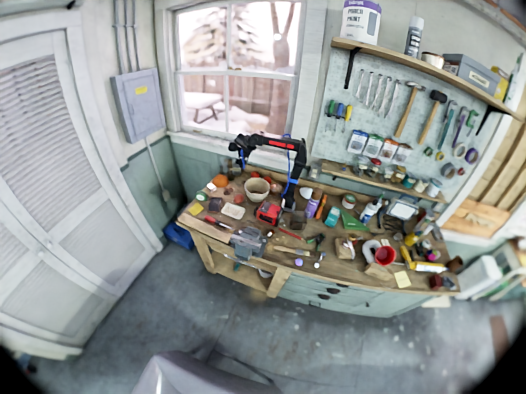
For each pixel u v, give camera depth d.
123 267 1.120
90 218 0.834
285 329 1.037
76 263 0.694
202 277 1.401
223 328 1.031
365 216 0.917
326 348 0.867
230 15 0.855
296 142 0.796
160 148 1.450
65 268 0.609
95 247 0.865
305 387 0.614
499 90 0.299
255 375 0.717
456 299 0.846
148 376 0.334
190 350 0.837
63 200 0.637
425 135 0.674
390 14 0.505
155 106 1.169
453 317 0.704
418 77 0.588
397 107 0.716
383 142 0.837
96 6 0.513
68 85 0.544
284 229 0.926
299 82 0.868
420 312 0.911
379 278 0.635
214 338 0.950
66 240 0.653
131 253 1.203
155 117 1.201
